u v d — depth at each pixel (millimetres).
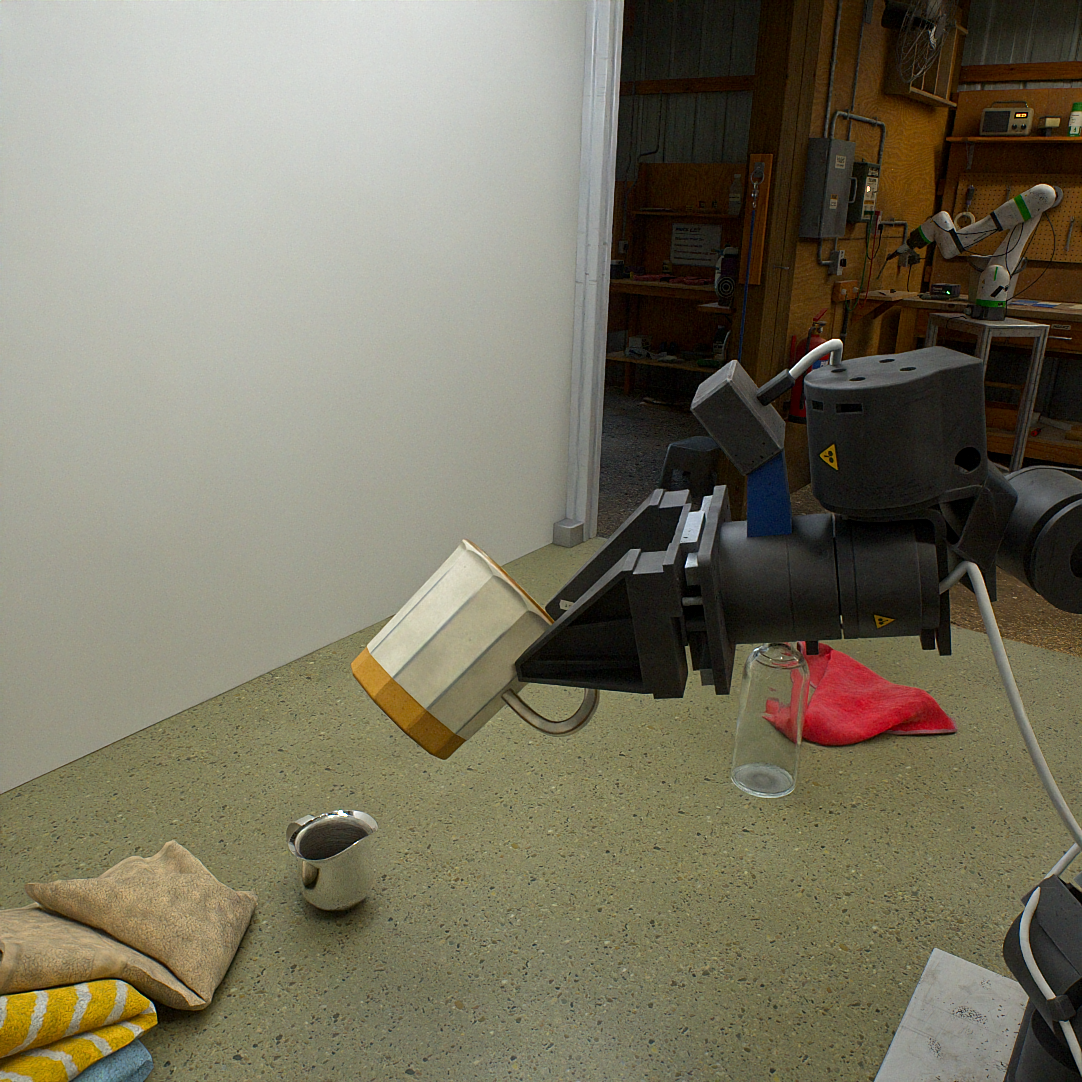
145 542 982
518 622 494
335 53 1042
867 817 919
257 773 959
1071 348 4916
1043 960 556
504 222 1339
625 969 728
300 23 997
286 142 1016
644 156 6941
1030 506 455
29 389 851
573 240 1484
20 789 921
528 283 1415
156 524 988
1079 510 433
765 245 3992
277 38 979
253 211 1001
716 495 506
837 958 744
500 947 746
